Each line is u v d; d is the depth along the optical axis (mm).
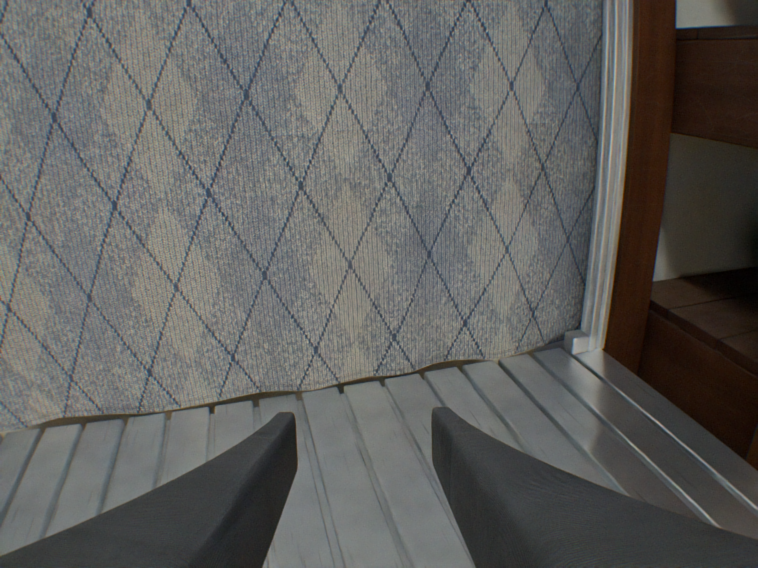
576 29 636
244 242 631
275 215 620
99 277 592
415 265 694
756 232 1125
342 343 708
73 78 507
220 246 625
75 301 600
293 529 480
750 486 480
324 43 567
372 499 516
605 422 619
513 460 63
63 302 598
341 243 659
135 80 528
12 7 464
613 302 953
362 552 453
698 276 1078
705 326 851
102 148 541
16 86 497
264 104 572
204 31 533
